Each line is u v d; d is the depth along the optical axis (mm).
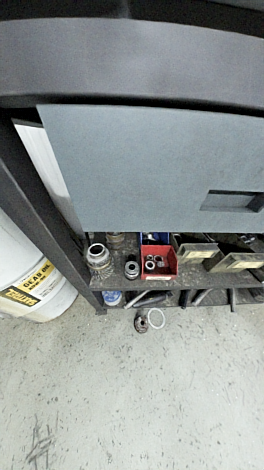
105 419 387
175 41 64
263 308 681
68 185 132
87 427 373
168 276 364
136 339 562
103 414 395
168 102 89
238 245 425
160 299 585
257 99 82
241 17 56
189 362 504
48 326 589
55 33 60
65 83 75
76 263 279
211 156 114
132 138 102
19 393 420
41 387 435
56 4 53
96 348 532
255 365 495
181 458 332
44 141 573
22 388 430
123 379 462
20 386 433
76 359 501
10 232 298
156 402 419
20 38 60
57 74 72
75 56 67
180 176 128
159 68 72
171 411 403
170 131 99
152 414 398
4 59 65
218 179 131
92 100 90
